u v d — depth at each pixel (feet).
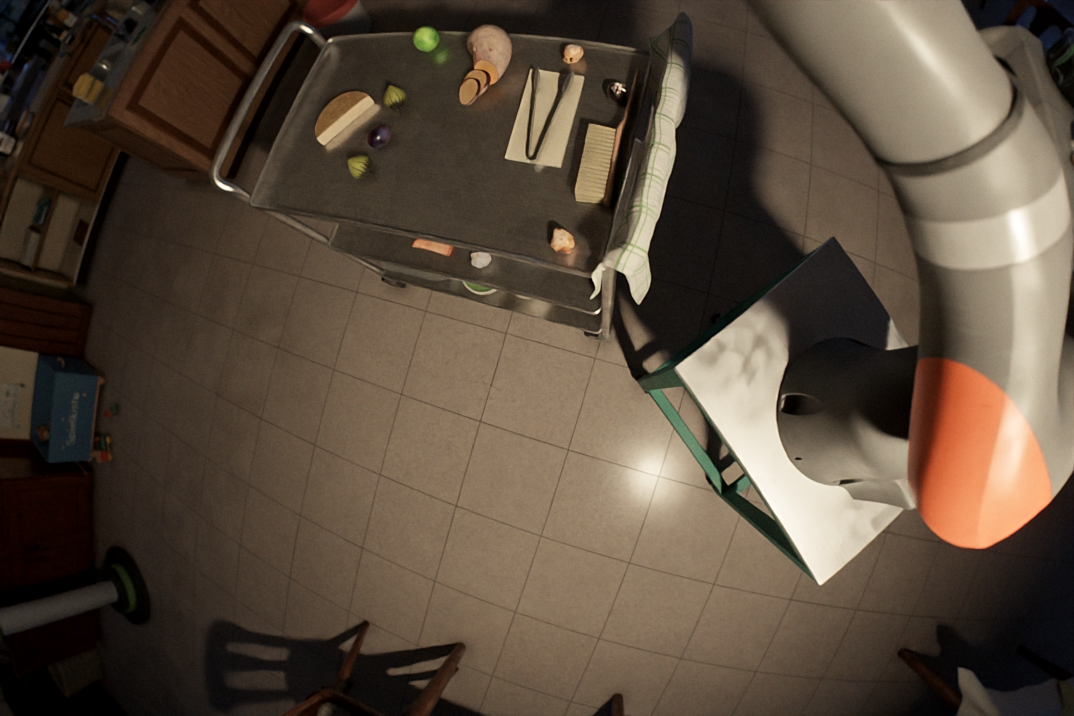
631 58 2.291
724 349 2.097
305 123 2.689
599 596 4.622
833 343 1.885
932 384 0.783
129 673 6.049
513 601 4.793
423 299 5.388
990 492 0.628
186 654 5.684
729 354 2.090
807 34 0.507
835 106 0.638
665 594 4.485
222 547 5.655
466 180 2.386
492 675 4.722
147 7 3.946
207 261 6.252
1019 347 0.532
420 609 4.983
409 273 4.689
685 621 4.397
